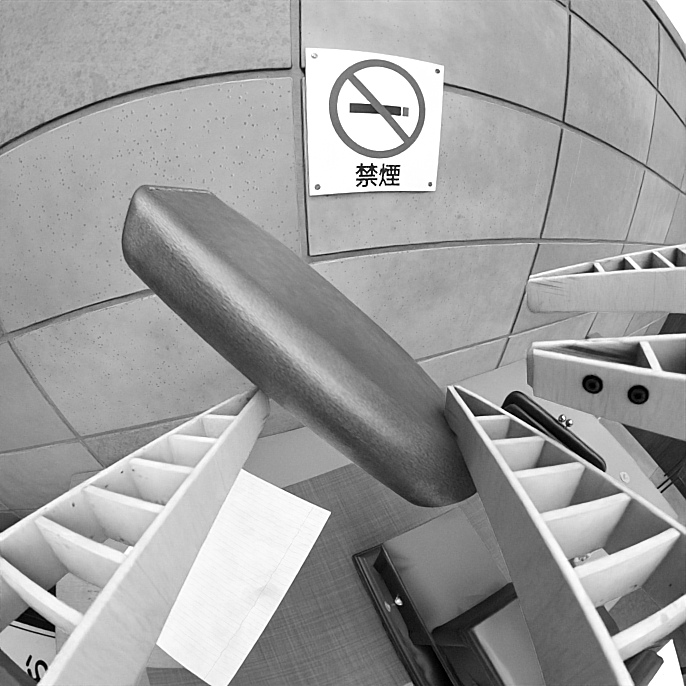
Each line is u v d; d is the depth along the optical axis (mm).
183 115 201
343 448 89
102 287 262
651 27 180
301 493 404
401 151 285
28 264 208
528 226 409
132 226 73
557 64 246
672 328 1086
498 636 113
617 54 232
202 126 213
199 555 319
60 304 249
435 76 238
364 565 309
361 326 122
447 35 210
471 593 204
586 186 395
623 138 349
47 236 205
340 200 304
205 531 60
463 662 134
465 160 315
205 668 205
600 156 363
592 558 285
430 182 316
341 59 208
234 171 250
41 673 171
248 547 337
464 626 135
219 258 79
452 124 282
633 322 861
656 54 225
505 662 99
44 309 242
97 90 152
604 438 444
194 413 415
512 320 537
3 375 252
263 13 161
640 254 78
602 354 53
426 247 381
